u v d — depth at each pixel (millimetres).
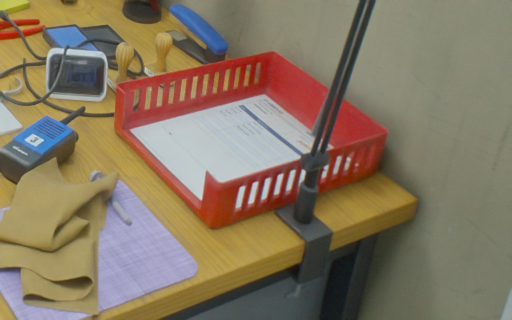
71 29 1553
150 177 1208
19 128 1265
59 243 1033
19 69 1429
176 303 1021
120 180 1192
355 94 1349
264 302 1260
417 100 1252
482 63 1158
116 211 1125
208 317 1195
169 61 1530
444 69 1208
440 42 1209
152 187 1188
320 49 1401
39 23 1584
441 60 1211
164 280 1022
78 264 1001
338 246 1179
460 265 1222
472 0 1161
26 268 985
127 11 1687
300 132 1365
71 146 1204
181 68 1513
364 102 1336
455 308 1238
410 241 1291
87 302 970
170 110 1361
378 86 1309
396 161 1296
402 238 1303
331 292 1331
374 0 1029
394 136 1294
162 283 1017
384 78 1298
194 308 1105
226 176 1226
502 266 1167
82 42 1496
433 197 1248
